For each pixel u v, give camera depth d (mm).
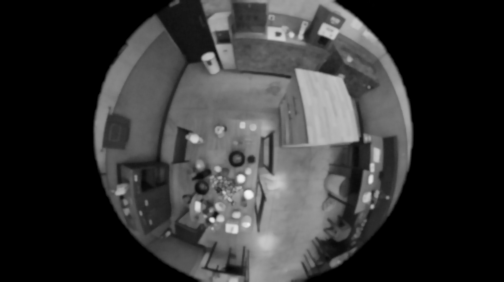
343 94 766
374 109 1241
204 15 826
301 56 1224
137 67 759
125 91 698
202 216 761
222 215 767
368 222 764
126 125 781
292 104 998
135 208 601
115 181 551
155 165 1202
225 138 900
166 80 1470
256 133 908
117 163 645
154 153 1418
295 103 920
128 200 576
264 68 1619
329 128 703
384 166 894
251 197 774
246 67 1628
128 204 588
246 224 663
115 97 560
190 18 816
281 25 1036
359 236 766
